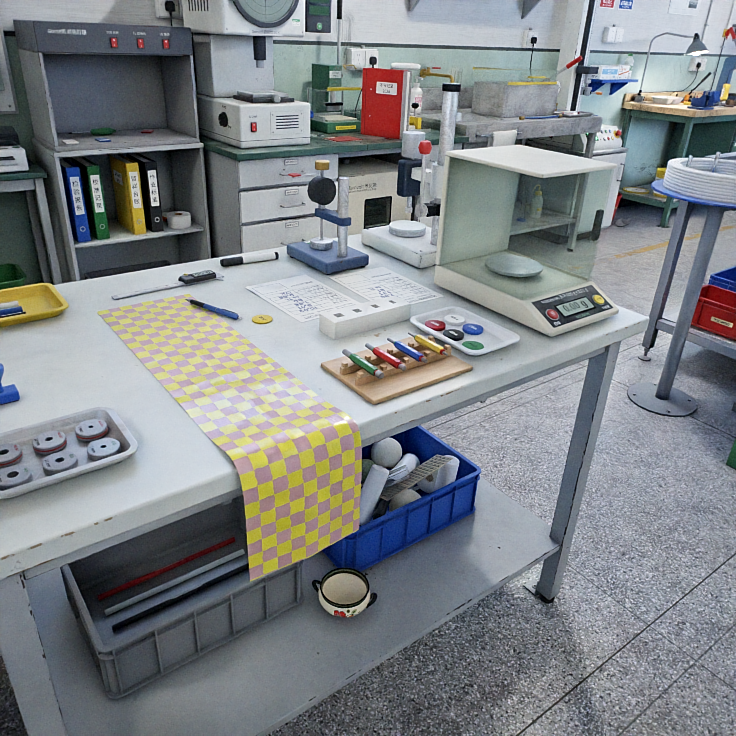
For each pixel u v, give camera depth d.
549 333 1.132
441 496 1.477
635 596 1.638
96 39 2.368
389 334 1.135
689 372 2.773
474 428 2.308
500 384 1.036
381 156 3.440
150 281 1.319
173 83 2.783
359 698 1.357
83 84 2.689
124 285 1.293
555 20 4.194
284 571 1.254
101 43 2.383
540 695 1.381
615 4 4.474
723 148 5.136
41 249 2.834
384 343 1.102
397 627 1.281
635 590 1.656
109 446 0.780
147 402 0.900
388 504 1.453
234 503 1.486
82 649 1.207
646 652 1.489
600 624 1.555
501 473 2.077
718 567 1.741
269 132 2.695
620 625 1.555
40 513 0.691
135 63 2.776
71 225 2.678
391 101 3.022
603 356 1.283
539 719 1.332
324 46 3.301
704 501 1.991
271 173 2.714
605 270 3.963
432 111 3.776
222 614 1.198
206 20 2.575
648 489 2.034
